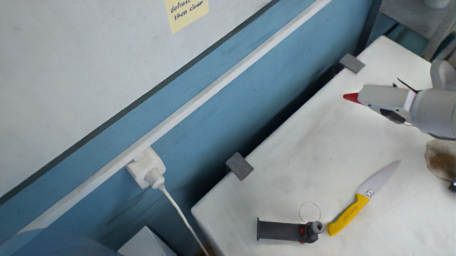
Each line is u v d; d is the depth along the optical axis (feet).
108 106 1.947
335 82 3.568
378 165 3.042
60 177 2.029
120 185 2.539
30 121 1.643
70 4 1.431
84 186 2.181
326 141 3.207
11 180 1.782
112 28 1.648
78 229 2.502
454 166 2.985
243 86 2.964
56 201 2.136
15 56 1.402
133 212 2.943
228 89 2.806
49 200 2.084
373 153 3.107
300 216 2.852
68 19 1.465
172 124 2.433
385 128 3.234
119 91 1.936
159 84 2.142
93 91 1.803
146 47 1.876
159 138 2.520
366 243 2.703
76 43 1.561
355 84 3.534
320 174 3.036
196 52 2.210
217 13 2.126
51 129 1.762
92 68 1.708
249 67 2.833
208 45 2.255
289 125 3.332
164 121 2.401
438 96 1.698
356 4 3.661
